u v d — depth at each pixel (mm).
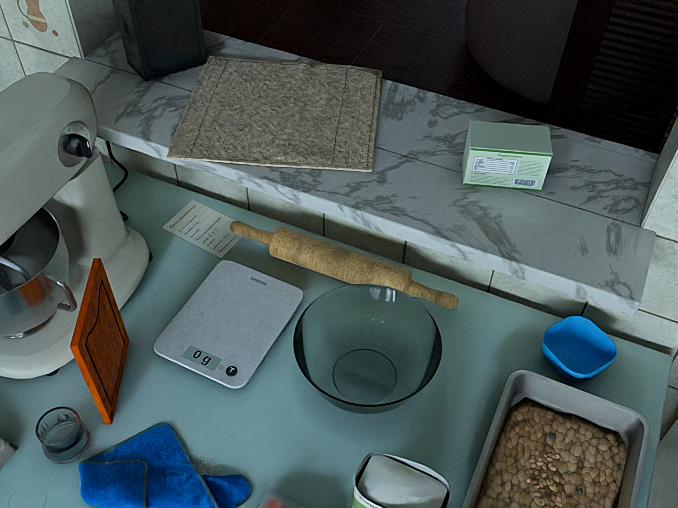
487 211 1075
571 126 2427
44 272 1036
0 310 1020
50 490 1015
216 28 3209
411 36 3192
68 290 1045
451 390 1131
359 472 903
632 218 1070
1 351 1123
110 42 1355
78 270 1234
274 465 1044
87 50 1322
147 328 1200
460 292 1261
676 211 1015
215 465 1043
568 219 1066
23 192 998
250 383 1134
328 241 1336
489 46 2822
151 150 1178
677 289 1111
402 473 896
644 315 1176
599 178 1127
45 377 1135
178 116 1212
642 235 1047
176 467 1036
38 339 1139
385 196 1093
